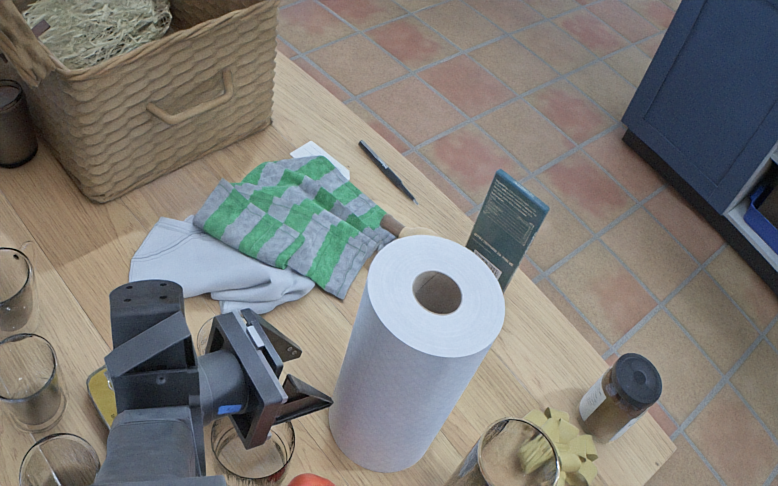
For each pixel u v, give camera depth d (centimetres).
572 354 78.1
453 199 200.2
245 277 79.2
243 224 83.5
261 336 58.9
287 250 80.7
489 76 226.0
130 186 89.5
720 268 189.2
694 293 185.0
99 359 79.8
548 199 200.3
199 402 52.3
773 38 137.3
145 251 85.6
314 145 92.9
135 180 88.9
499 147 210.1
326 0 246.5
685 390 171.4
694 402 169.8
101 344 80.6
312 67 227.6
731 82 157.5
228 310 80.7
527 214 70.0
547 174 204.9
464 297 54.1
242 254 83.9
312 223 82.6
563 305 183.5
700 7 151.9
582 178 204.5
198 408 51.6
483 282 54.7
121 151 83.9
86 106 75.0
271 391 56.6
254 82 85.8
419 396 57.8
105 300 83.1
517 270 83.3
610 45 238.1
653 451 72.6
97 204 89.6
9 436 76.3
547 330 79.6
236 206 84.0
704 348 176.8
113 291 53.5
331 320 80.8
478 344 52.3
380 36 235.7
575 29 241.9
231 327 59.5
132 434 43.6
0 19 59.5
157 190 90.2
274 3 75.8
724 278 187.5
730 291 185.4
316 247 82.2
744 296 184.6
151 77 75.8
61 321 82.2
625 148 211.2
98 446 75.4
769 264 182.0
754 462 161.6
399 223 82.5
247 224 83.4
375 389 60.4
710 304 183.3
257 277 78.8
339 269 82.5
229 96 80.4
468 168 205.8
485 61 229.9
